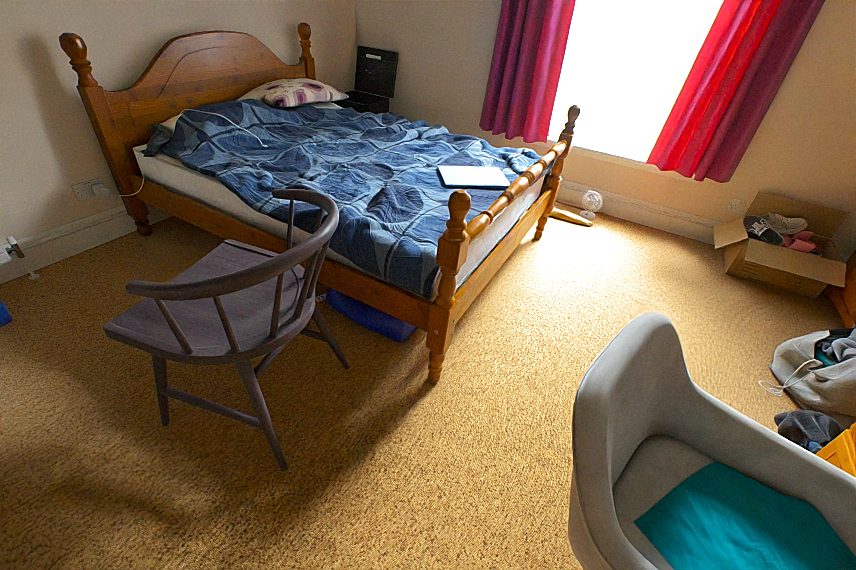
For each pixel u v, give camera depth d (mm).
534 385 1750
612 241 2830
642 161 2843
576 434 711
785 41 2172
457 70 3217
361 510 1290
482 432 1548
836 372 1657
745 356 2001
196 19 2350
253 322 1241
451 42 3133
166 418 1442
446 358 1835
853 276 2301
